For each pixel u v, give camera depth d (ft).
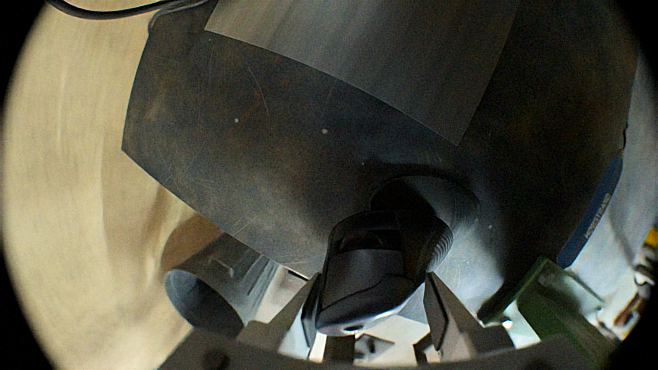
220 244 2.790
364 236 0.292
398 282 0.244
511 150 0.361
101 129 0.914
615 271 0.365
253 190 0.456
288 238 0.474
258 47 0.379
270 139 0.423
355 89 0.379
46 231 0.611
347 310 0.217
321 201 0.441
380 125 0.390
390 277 0.248
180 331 3.694
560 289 0.385
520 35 0.293
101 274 1.209
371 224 0.330
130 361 1.778
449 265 0.442
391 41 0.343
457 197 0.385
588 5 0.205
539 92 0.317
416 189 0.393
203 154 0.452
